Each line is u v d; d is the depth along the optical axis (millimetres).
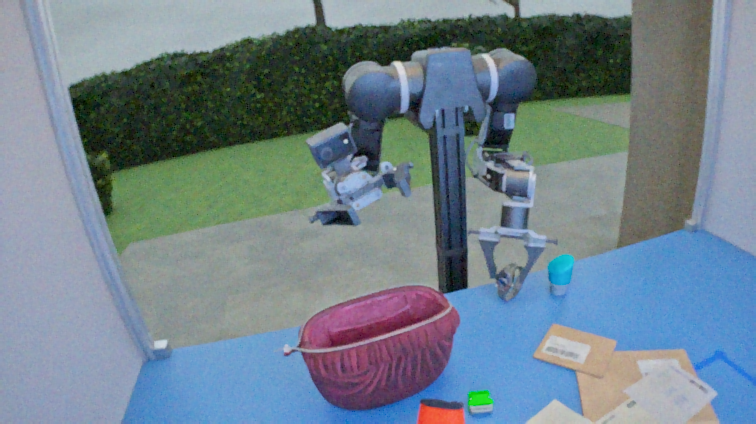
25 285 439
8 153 437
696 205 950
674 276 798
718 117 837
